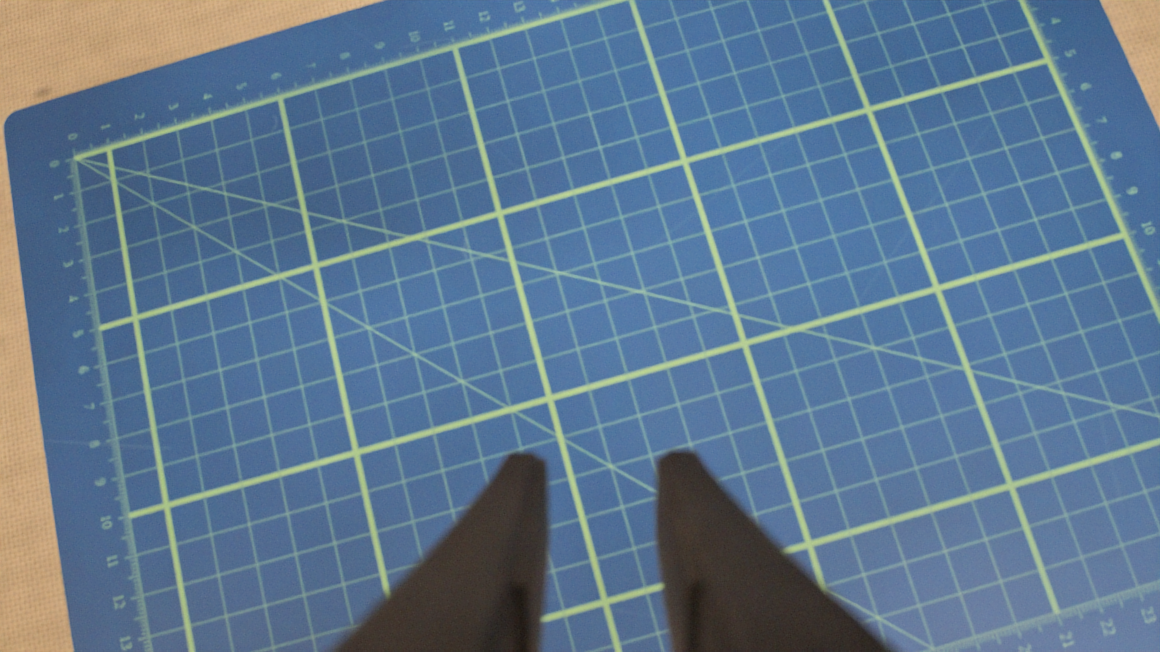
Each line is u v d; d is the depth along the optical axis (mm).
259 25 239
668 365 208
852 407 203
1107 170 211
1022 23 220
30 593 210
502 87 226
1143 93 214
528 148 222
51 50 242
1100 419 199
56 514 210
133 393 215
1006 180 212
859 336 206
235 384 214
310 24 234
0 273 229
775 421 204
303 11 239
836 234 212
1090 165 211
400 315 215
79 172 229
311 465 209
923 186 213
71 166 230
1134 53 221
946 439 200
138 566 206
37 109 234
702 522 75
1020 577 193
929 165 214
